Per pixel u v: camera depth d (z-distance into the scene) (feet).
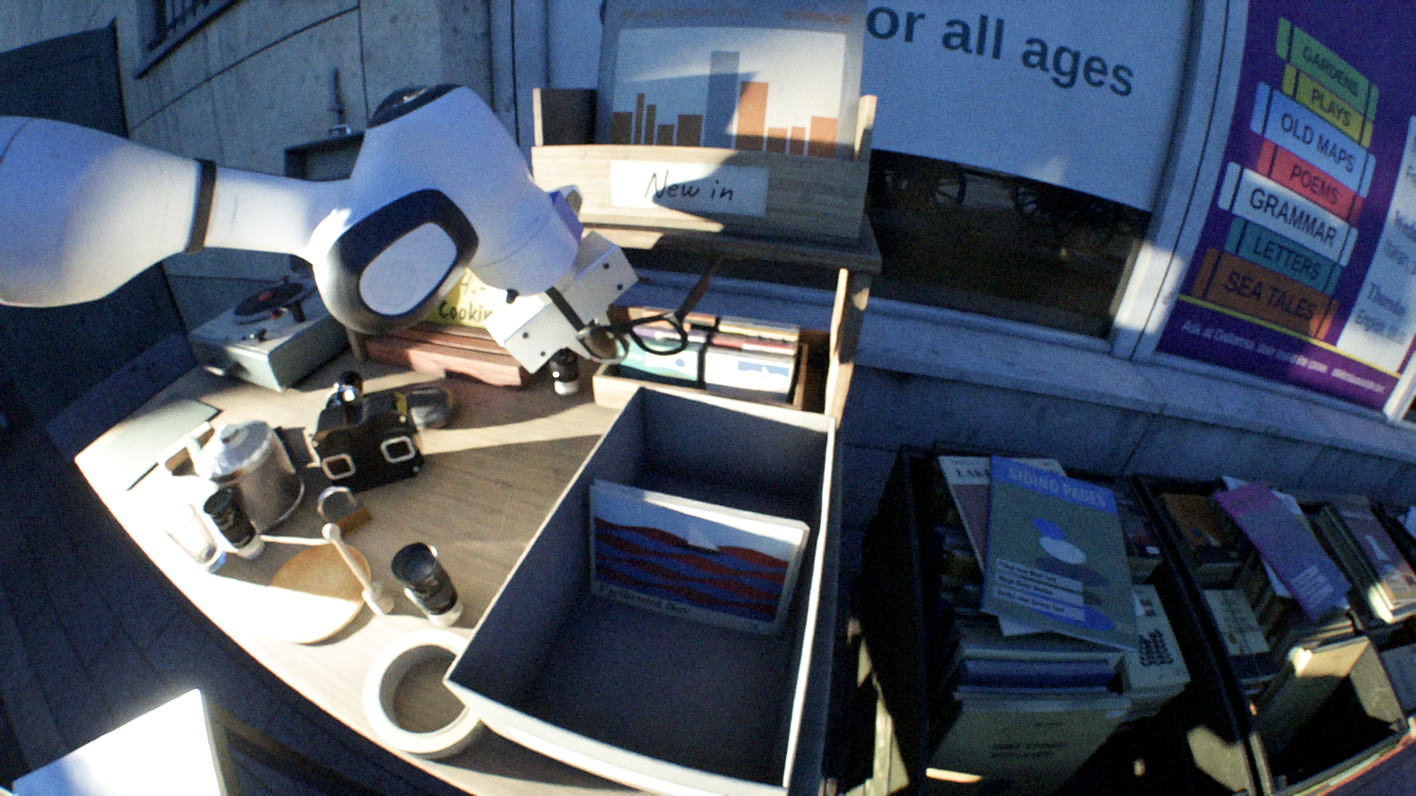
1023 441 3.625
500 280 1.144
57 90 2.235
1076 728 1.102
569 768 0.843
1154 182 2.921
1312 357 3.022
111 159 0.388
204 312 5.511
